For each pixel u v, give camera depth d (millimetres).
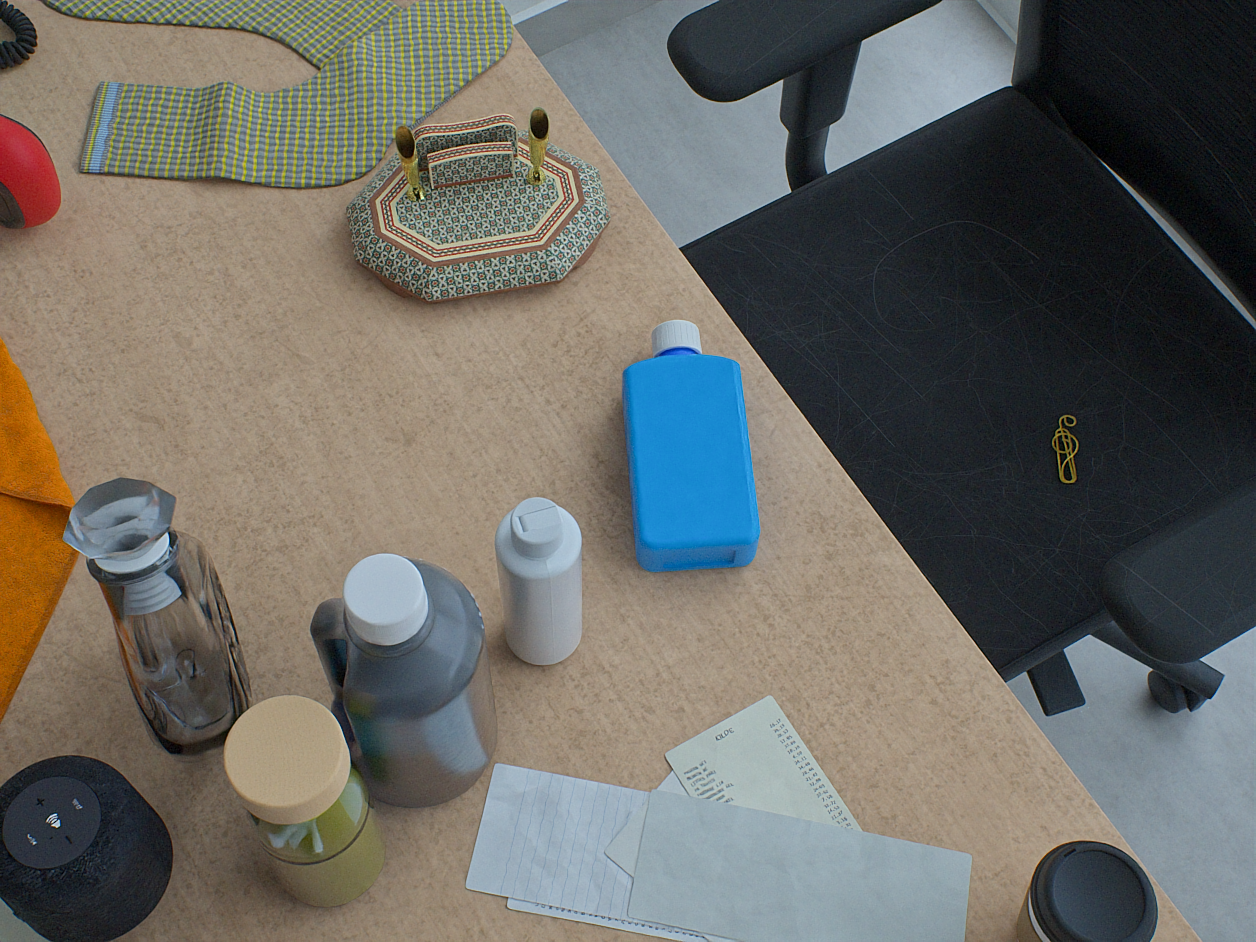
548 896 1077
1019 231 1636
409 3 1400
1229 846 1858
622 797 1106
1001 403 1544
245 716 923
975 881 1086
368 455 1216
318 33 1379
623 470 1212
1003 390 1550
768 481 1210
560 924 1071
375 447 1219
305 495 1201
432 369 1248
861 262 1609
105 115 1340
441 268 1250
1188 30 1496
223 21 1383
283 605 1164
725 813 1100
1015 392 1549
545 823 1098
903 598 1171
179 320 1264
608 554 1183
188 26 1386
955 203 1648
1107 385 1554
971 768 1119
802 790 1110
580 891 1079
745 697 1138
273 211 1308
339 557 1180
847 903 1077
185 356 1250
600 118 2284
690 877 1082
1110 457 1520
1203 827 1866
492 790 1108
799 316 1577
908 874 1087
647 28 2352
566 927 1070
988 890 1084
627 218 1309
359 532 1189
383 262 1261
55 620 1158
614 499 1202
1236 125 1496
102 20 1387
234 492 1202
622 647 1153
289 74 1366
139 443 1218
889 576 1178
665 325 1224
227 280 1280
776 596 1171
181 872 1084
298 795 903
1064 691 1565
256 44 1379
